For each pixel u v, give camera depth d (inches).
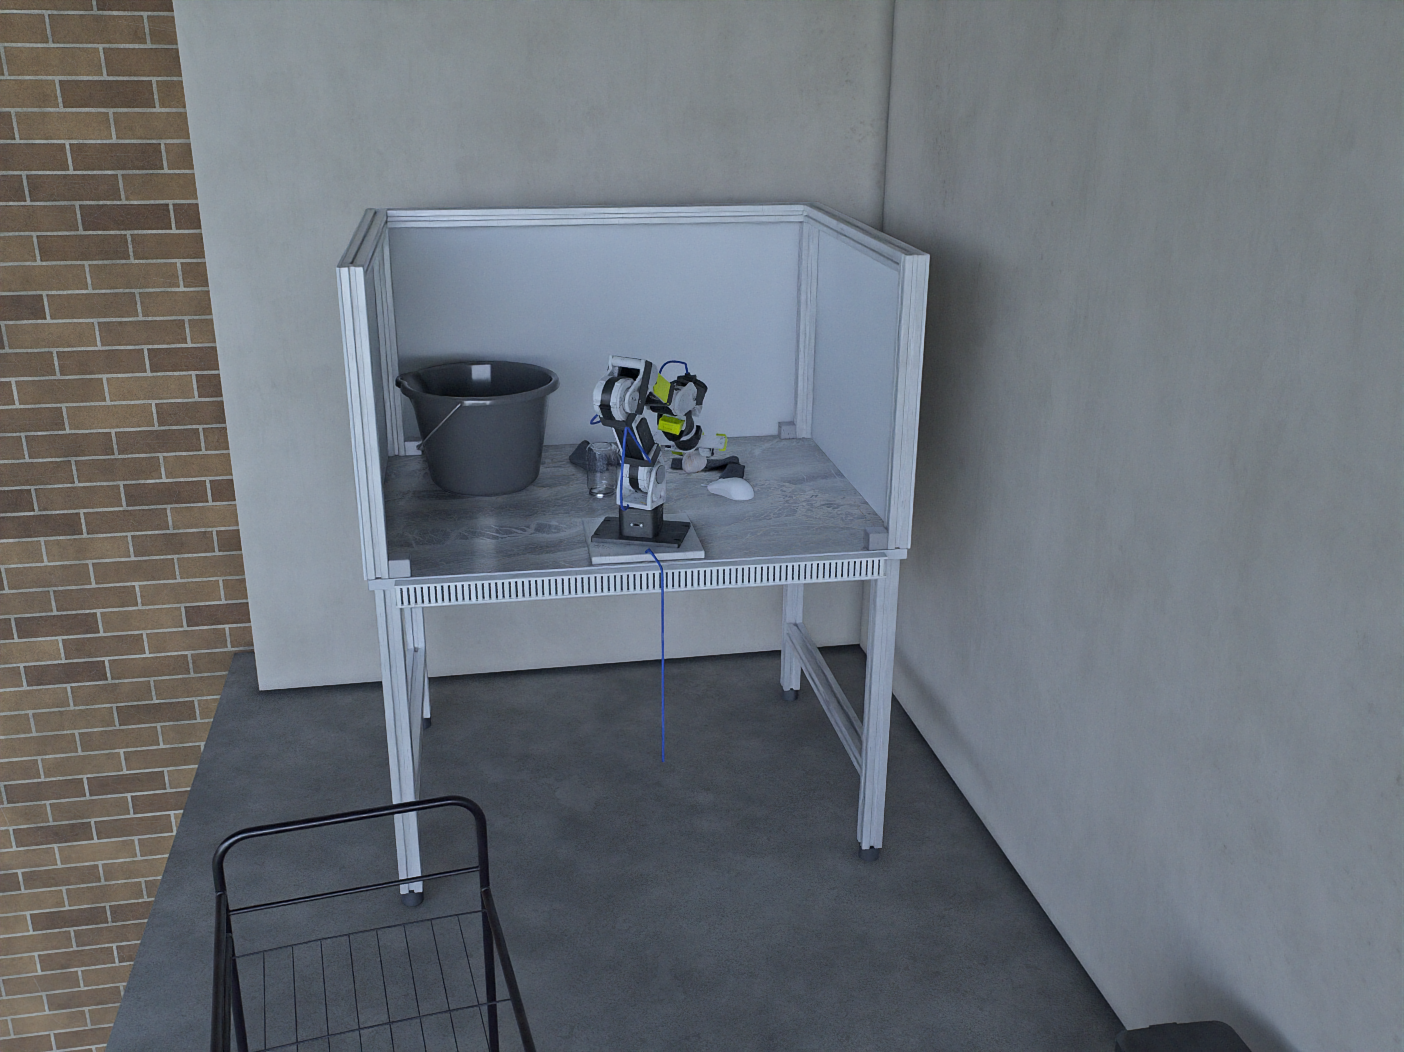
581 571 99.54
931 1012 96.83
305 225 126.45
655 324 127.29
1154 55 83.04
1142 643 88.76
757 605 149.45
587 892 110.03
